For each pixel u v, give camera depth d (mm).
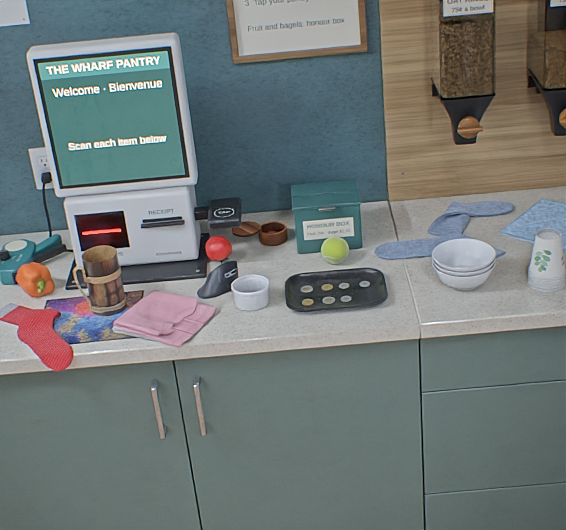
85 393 2345
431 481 2489
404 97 2639
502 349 2312
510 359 2326
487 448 2445
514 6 2533
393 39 2566
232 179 2757
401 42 2570
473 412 2394
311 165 2742
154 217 2505
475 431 2420
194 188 2610
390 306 2322
